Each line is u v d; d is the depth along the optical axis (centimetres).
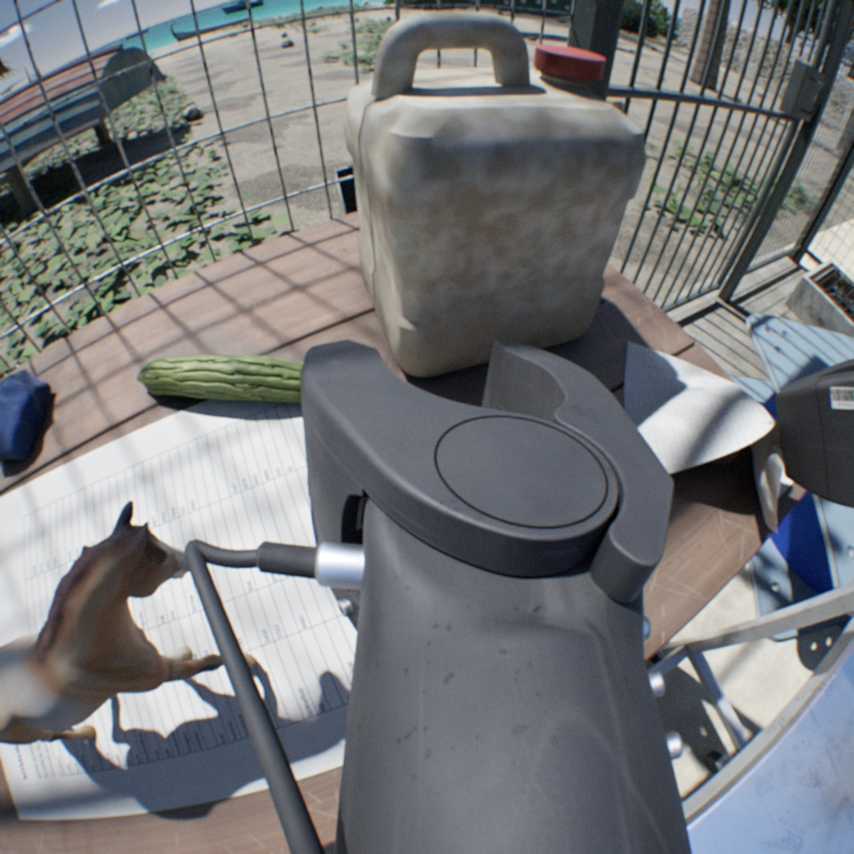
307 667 24.0
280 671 23.8
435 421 10.0
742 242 133.5
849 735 20.4
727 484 30.2
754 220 123.7
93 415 34.2
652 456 9.6
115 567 12.7
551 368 13.5
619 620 7.3
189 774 19.7
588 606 7.3
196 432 33.0
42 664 12.3
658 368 36.3
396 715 6.1
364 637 7.9
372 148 21.8
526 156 20.7
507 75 21.6
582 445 9.7
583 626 6.9
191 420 33.7
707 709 82.3
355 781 5.7
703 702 83.5
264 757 5.6
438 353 32.4
